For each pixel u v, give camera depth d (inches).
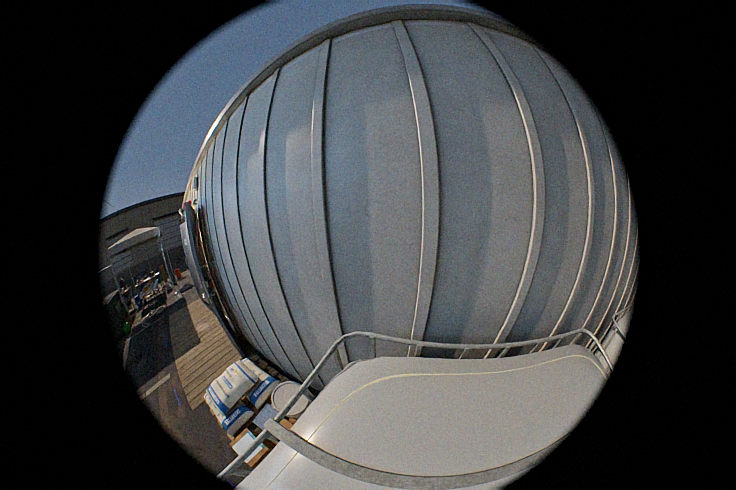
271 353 43.12
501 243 11.26
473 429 3.77
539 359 6.35
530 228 9.48
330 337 24.00
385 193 14.07
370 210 15.10
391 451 3.80
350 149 13.77
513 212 9.96
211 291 46.86
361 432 5.40
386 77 9.44
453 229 12.80
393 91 10.03
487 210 11.05
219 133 22.66
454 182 11.51
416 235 14.24
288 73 11.70
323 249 17.99
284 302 25.16
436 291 15.08
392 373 10.73
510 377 6.54
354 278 18.20
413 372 10.55
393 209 14.28
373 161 13.45
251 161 19.44
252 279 28.72
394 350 19.78
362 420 6.40
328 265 18.43
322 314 22.58
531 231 9.41
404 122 11.12
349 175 14.71
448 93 8.28
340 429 5.63
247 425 17.19
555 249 8.33
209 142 24.60
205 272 46.92
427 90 8.89
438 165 11.54
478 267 12.78
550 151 5.57
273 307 28.74
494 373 7.85
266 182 19.20
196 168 34.65
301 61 10.26
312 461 2.72
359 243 16.61
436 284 14.88
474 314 14.12
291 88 12.80
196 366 30.72
